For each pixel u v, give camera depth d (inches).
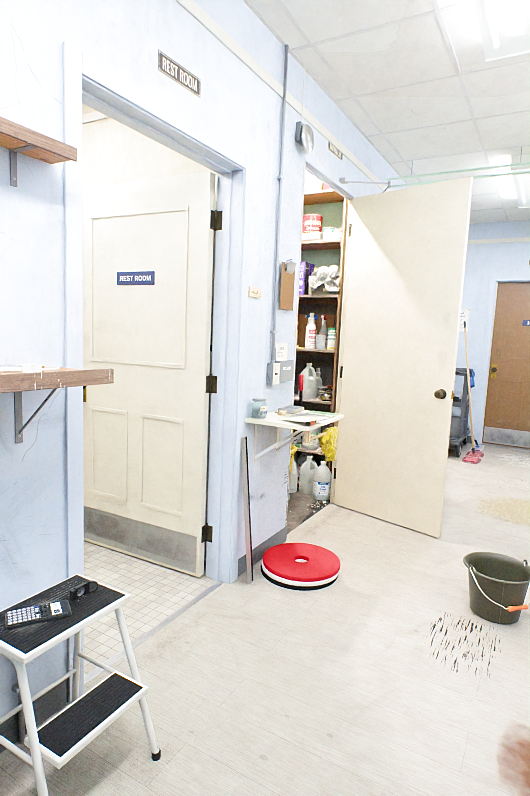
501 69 103.87
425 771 59.12
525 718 68.17
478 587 91.69
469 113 124.57
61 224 59.13
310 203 168.06
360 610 93.24
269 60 94.83
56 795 54.07
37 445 59.30
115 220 103.67
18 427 56.74
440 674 76.38
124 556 110.89
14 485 57.20
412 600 97.62
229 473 98.33
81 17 58.67
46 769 57.17
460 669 77.75
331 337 157.50
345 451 146.24
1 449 55.37
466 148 147.27
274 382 105.83
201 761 59.13
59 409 61.50
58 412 61.41
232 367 95.75
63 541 64.05
